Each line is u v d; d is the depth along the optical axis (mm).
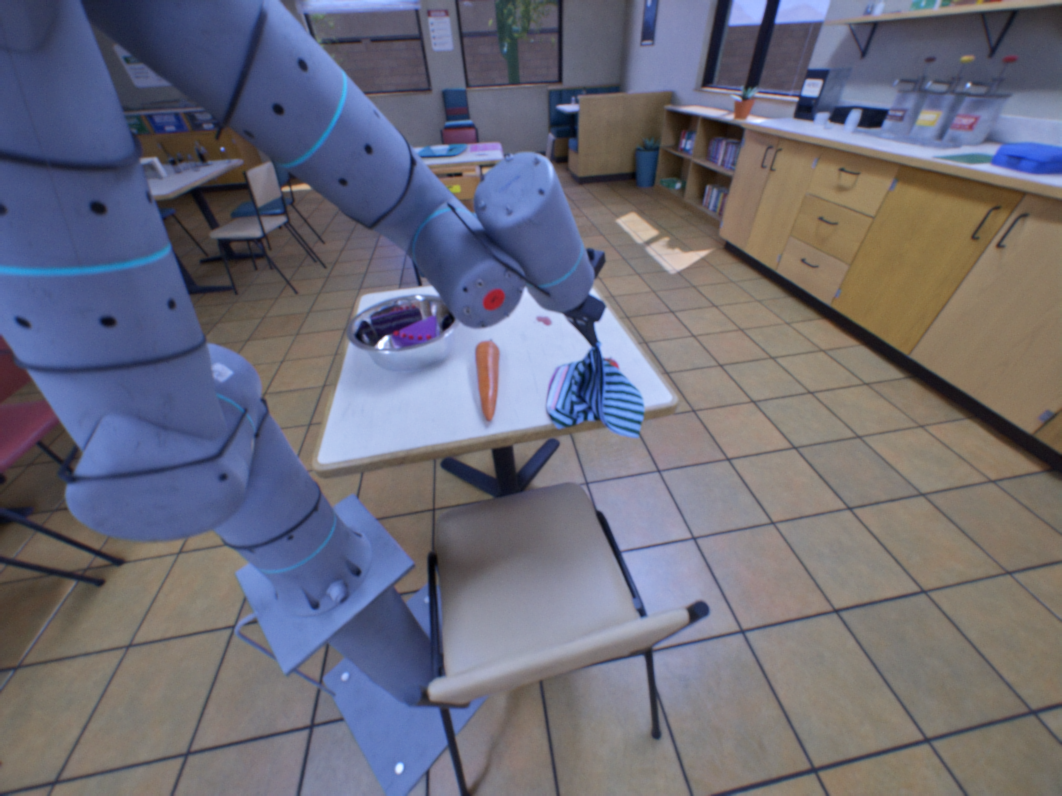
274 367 2303
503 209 410
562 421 785
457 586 857
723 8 3838
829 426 1773
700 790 923
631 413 807
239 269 3466
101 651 1201
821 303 2498
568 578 861
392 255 3567
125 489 323
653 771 950
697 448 1708
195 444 339
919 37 2192
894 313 1988
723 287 2832
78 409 288
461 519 982
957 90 2062
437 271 454
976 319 1661
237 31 274
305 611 614
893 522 1411
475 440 769
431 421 814
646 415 821
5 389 1181
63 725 1065
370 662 802
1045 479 1519
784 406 1882
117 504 328
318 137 340
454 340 1045
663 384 873
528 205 401
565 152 6140
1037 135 1789
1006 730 980
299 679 1123
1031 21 1769
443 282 448
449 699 455
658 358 2215
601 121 4747
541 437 797
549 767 963
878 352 2174
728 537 1393
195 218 4744
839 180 2174
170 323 297
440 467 1687
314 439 1845
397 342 971
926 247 1805
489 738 1009
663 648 1146
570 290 529
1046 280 1440
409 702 404
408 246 502
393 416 830
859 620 1178
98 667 1167
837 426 1771
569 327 1070
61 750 1025
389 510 1535
